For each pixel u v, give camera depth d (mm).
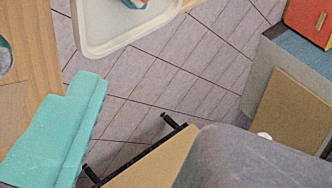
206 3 2477
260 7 2995
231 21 2824
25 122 852
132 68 2360
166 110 2962
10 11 668
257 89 3618
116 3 800
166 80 2705
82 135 102
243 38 3112
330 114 3092
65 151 92
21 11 682
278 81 3329
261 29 3235
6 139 841
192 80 2957
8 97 775
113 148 2769
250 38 3197
